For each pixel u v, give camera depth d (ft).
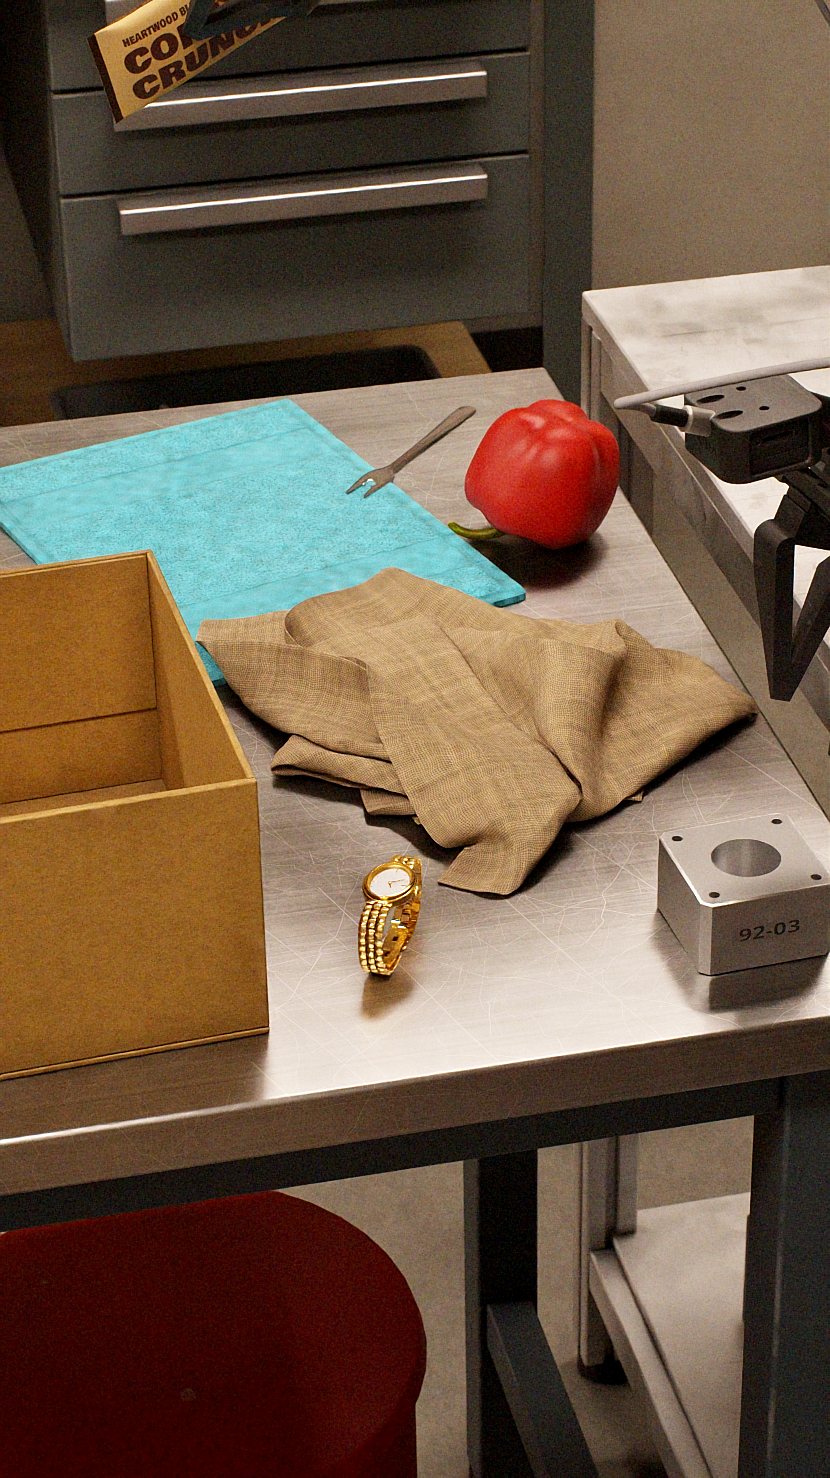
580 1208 7.969
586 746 5.076
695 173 13.253
